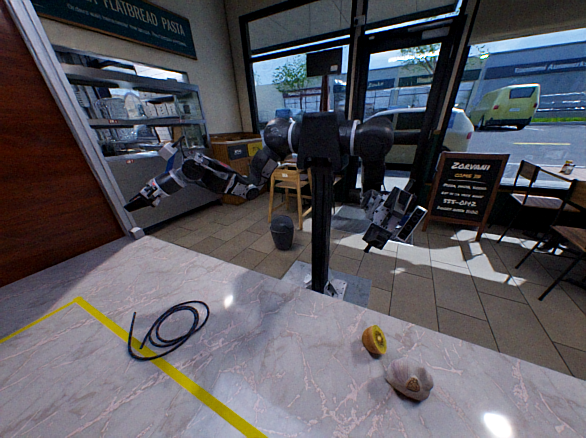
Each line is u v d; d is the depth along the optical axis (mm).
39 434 299
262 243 2249
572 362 1084
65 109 609
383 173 606
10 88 540
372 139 521
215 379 358
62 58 4774
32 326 464
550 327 1266
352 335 424
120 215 783
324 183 668
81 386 353
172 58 2423
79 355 402
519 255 1933
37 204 617
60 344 424
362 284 1004
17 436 297
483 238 2222
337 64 2504
